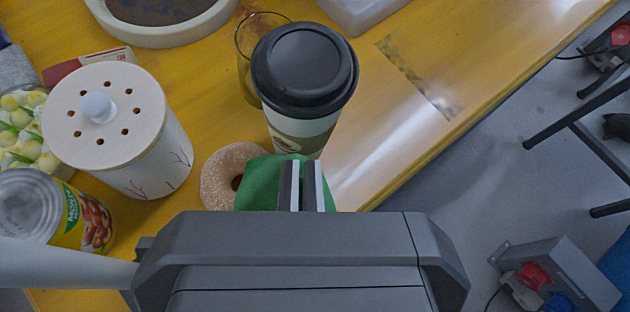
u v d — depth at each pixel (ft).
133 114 0.987
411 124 1.492
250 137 1.420
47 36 1.494
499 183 4.634
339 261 0.405
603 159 4.014
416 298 0.374
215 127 1.422
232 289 0.374
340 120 1.473
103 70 1.022
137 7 1.555
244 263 0.399
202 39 1.545
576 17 1.746
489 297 4.175
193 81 1.478
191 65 1.501
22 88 1.368
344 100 0.918
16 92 1.226
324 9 1.629
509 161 4.743
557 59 5.333
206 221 0.442
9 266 0.510
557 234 4.477
